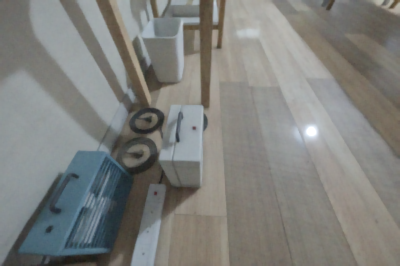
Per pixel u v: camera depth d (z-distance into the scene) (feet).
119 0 2.578
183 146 1.484
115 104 2.527
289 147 2.355
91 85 1.993
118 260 1.608
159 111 2.902
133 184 2.083
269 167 2.172
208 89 2.601
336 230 1.708
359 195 1.916
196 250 1.638
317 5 6.272
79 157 1.482
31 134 1.319
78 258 1.629
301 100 2.967
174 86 3.346
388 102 2.865
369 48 4.075
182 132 1.586
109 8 1.762
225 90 3.213
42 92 1.400
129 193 2.014
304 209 1.842
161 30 3.331
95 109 2.074
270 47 4.269
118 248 1.669
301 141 2.413
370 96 2.976
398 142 2.351
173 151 1.470
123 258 1.616
